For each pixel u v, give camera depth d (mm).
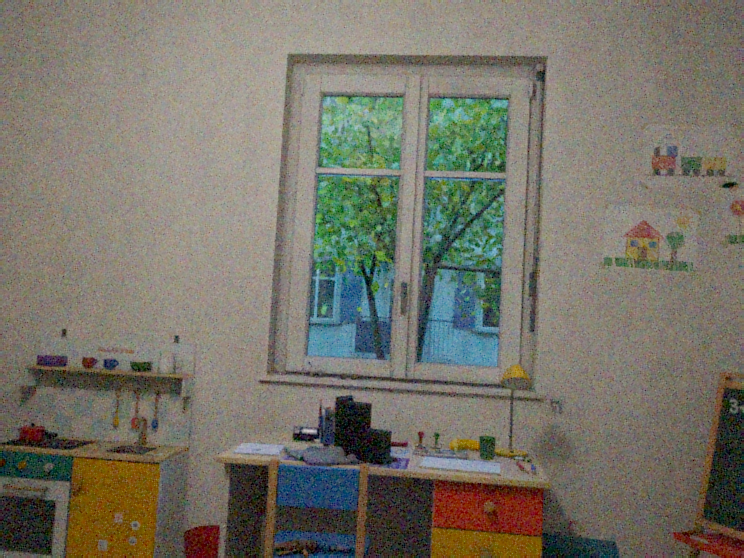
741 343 3110
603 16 3297
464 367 3340
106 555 3000
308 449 2742
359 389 3285
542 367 3198
